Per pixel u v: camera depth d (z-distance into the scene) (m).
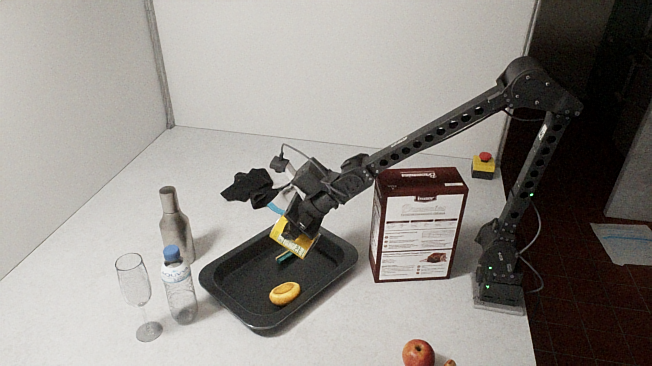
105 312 1.109
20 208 1.224
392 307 1.132
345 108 1.724
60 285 1.179
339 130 1.779
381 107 1.692
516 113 3.727
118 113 1.578
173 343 1.038
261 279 1.203
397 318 1.104
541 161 0.967
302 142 1.818
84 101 1.409
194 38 1.700
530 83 0.827
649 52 2.812
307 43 1.621
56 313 1.105
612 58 3.443
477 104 0.890
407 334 1.066
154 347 1.029
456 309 1.129
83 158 1.437
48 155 1.296
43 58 1.236
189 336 1.055
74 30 1.332
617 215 2.577
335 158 1.719
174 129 1.897
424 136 0.943
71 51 1.331
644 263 2.276
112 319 1.092
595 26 3.665
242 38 1.661
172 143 1.799
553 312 2.033
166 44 1.736
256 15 1.605
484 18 1.458
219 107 1.835
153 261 1.255
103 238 1.331
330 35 1.589
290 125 1.812
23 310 1.111
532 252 2.358
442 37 1.515
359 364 1.000
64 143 1.350
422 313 1.118
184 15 1.660
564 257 2.327
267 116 1.812
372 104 1.693
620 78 3.258
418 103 1.654
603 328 1.965
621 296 2.115
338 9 1.536
